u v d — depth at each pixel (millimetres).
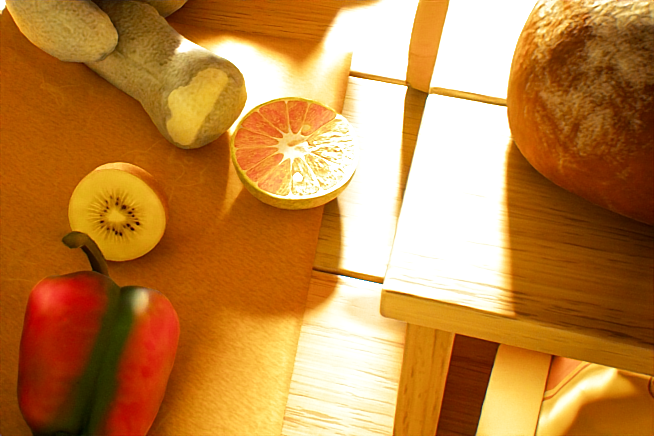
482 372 669
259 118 745
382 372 671
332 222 733
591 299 474
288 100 754
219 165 760
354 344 682
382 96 790
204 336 689
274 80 801
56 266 721
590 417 597
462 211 501
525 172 512
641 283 477
